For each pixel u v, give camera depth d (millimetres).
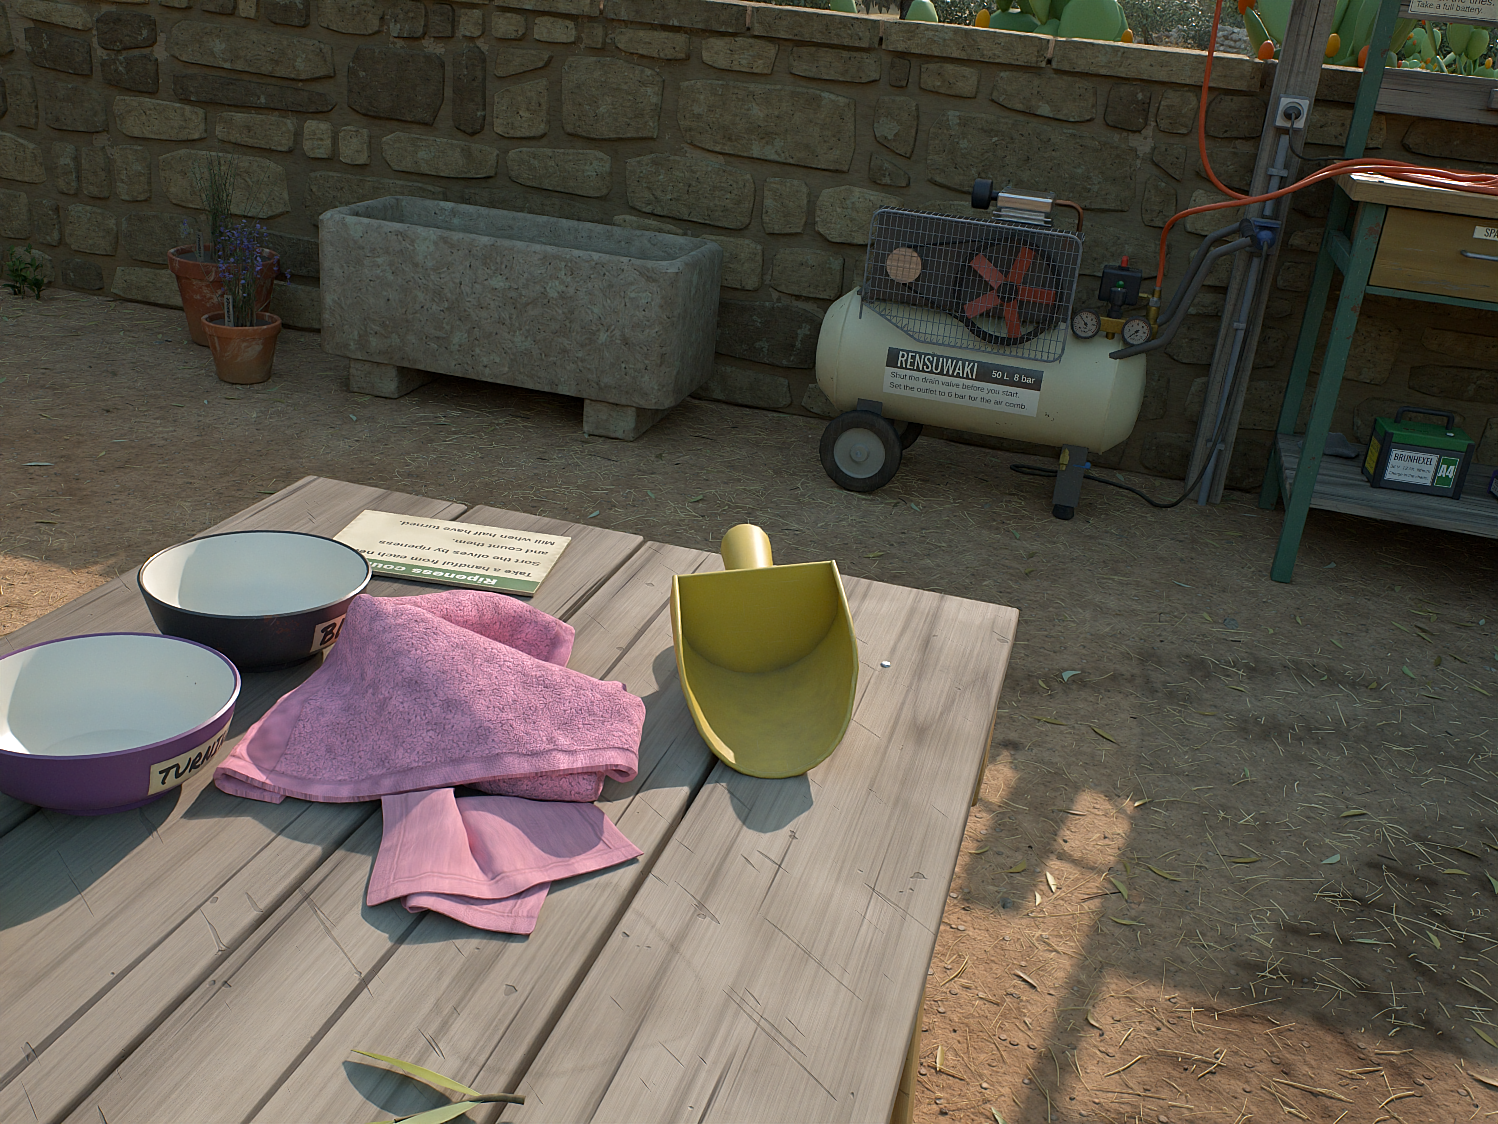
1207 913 1955
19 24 4212
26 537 2726
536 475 3325
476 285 3553
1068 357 3241
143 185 4271
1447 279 2848
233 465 3198
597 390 3565
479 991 566
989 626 943
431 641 712
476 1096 506
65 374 3689
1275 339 3576
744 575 818
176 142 4210
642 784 720
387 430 3525
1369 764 2401
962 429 3417
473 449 3456
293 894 612
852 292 3402
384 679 703
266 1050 525
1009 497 3506
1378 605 3078
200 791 676
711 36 3699
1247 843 2133
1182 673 2666
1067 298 3215
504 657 714
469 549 967
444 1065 527
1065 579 3045
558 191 3949
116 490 2990
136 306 4392
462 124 3944
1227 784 2291
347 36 3960
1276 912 1974
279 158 4142
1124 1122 1571
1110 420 3247
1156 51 3410
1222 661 2732
